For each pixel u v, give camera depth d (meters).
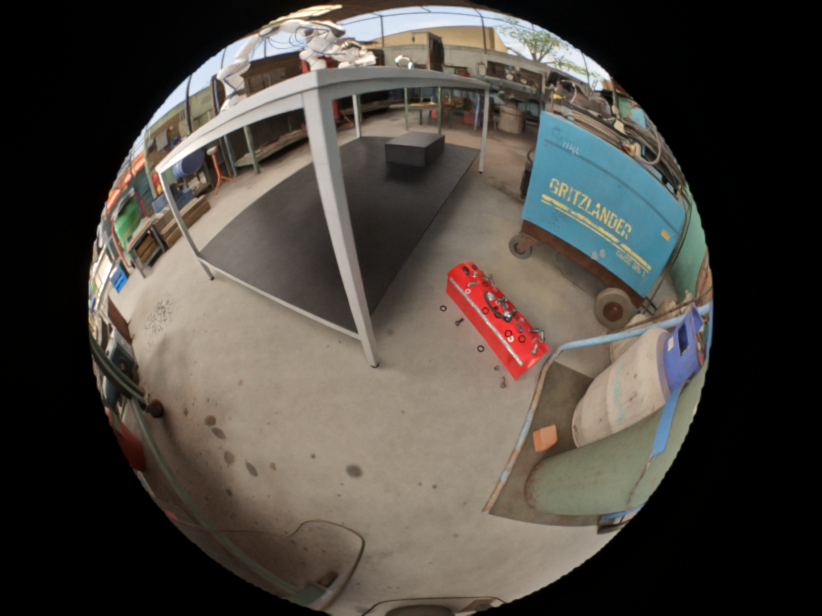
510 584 0.297
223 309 1.106
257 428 0.759
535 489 0.515
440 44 1.764
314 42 0.519
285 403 0.828
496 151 2.373
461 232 1.368
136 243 1.153
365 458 0.716
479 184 1.758
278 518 0.542
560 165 0.710
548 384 0.823
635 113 0.290
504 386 0.828
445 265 1.212
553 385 0.818
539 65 2.931
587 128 0.521
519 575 0.327
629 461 0.202
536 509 0.496
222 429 0.735
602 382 0.574
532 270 1.186
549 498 0.423
